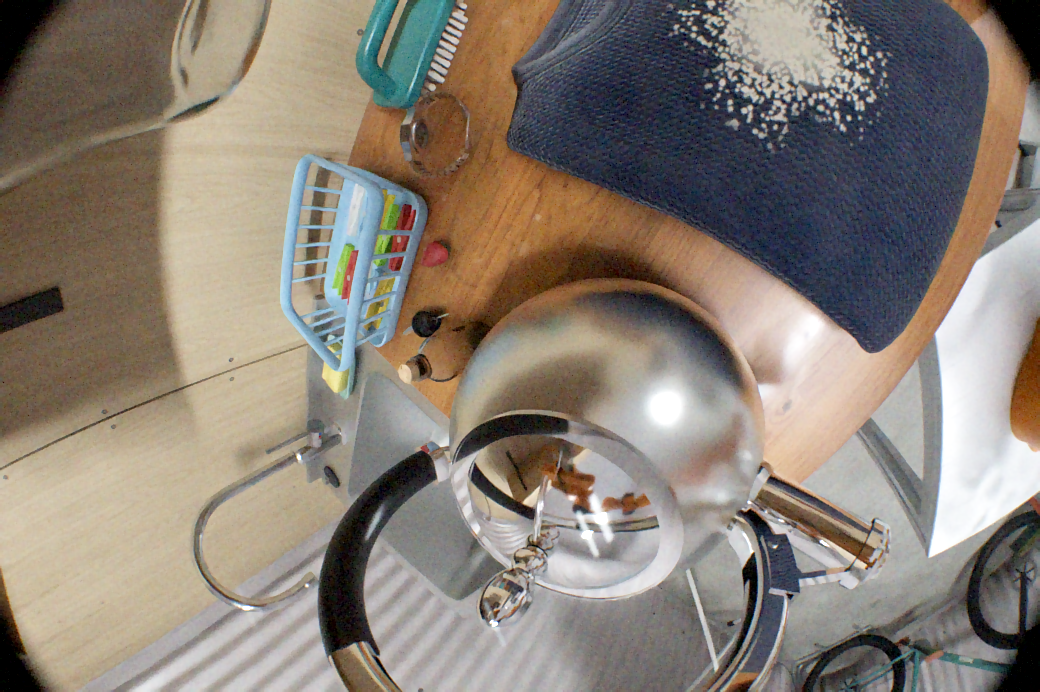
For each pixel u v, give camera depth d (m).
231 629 0.554
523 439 0.136
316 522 0.907
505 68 0.227
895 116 0.076
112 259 0.158
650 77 0.155
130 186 0.143
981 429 0.128
